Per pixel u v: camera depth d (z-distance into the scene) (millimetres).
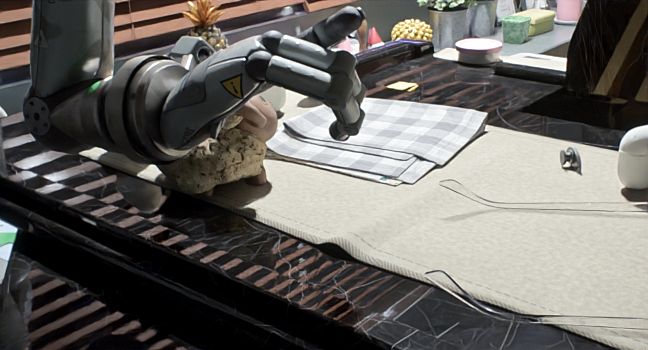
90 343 436
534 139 649
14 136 705
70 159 645
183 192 571
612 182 562
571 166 592
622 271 444
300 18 2019
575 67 968
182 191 572
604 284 431
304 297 408
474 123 665
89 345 435
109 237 504
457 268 453
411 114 690
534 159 608
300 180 584
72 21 461
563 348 380
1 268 1084
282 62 396
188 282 451
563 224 502
